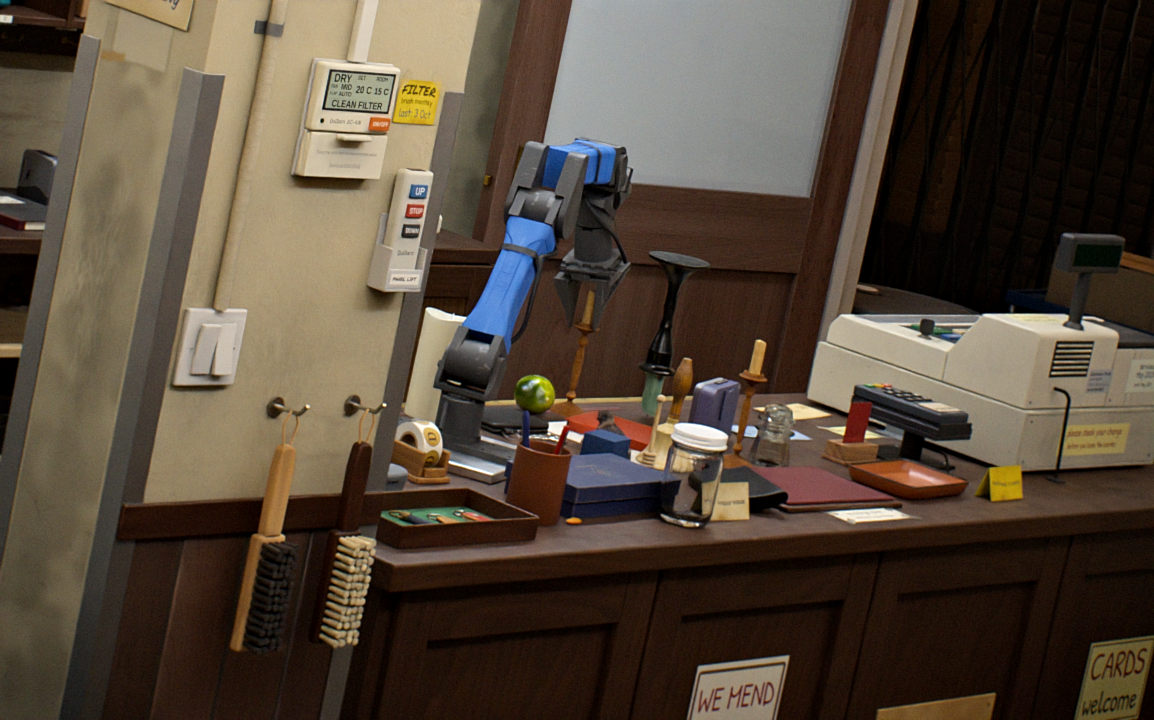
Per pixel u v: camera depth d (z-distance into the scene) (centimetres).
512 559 419.7
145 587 370.6
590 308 510.4
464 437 465.2
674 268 515.4
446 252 656.7
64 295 373.0
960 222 1314.4
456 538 418.8
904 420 523.8
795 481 490.3
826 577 473.4
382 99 377.7
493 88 716.1
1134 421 555.6
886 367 549.3
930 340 548.7
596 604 437.2
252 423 377.0
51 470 372.9
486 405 506.6
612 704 444.1
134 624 370.6
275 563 376.5
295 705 392.3
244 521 378.5
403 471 441.2
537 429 493.6
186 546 373.8
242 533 379.8
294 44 368.8
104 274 368.8
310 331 380.5
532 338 704.7
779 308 750.0
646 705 449.5
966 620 504.5
